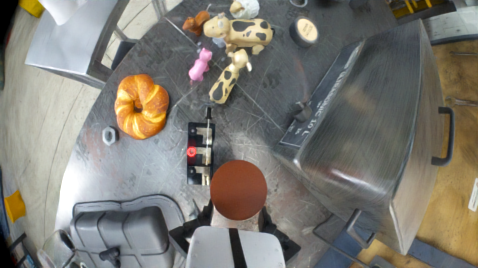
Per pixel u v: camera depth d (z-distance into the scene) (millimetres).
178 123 276
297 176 304
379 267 214
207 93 286
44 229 593
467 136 146
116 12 242
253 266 120
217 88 232
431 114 115
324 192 234
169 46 257
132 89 216
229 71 236
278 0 308
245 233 167
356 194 131
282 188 343
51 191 708
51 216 681
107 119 233
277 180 338
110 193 242
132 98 226
